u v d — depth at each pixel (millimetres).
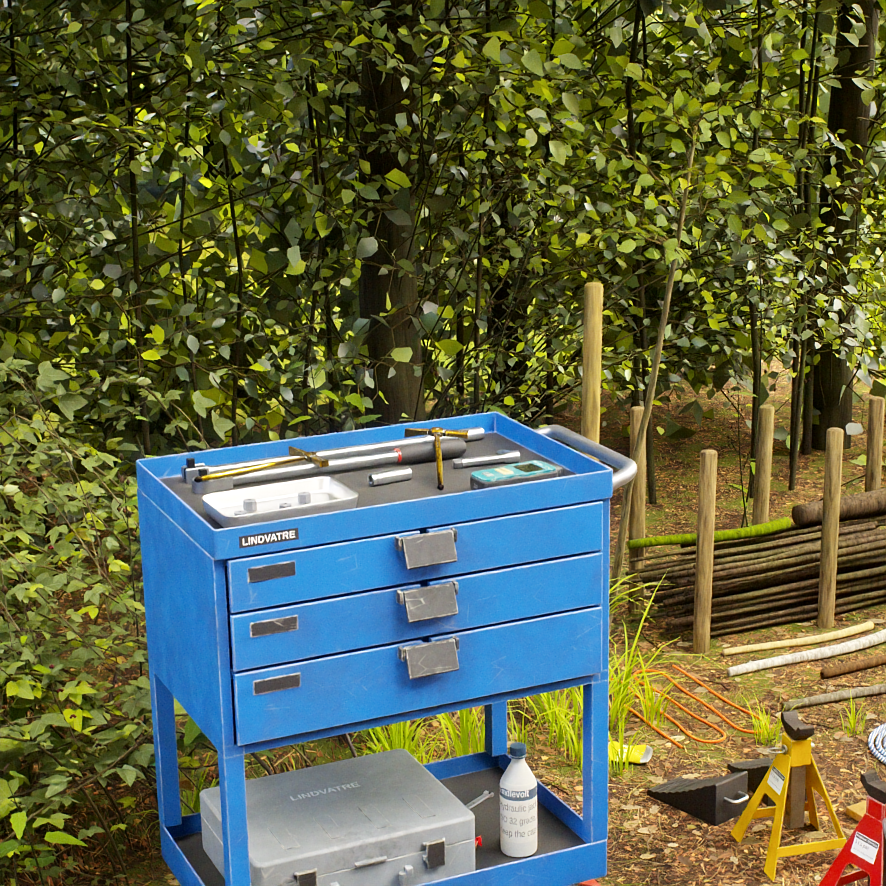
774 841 3637
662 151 6416
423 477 3269
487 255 6029
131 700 3575
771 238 5411
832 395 6558
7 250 5952
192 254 6046
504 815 3364
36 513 4118
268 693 2975
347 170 5172
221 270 6222
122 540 4204
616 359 5796
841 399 6562
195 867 3364
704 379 7078
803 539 5068
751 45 6582
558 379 5438
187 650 3107
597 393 4714
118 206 5489
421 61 5520
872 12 6192
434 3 4573
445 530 3032
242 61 4783
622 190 6243
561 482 3114
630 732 4302
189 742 3541
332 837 3209
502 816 3370
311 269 5955
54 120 4142
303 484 3143
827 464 4807
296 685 2991
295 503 3095
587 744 3304
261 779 3441
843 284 6452
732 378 7520
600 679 3262
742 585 4867
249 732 2977
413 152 5127
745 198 4213
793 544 5184
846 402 6578
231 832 3023
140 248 5890
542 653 3180
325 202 5309
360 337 5460
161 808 3428
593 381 4701
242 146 5705
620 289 6035
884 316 5673
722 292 6304
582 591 3184
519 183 5822
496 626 3129
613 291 6024
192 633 3063
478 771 3731
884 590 5058
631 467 3248
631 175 5660
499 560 3099
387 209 5180
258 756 3659
